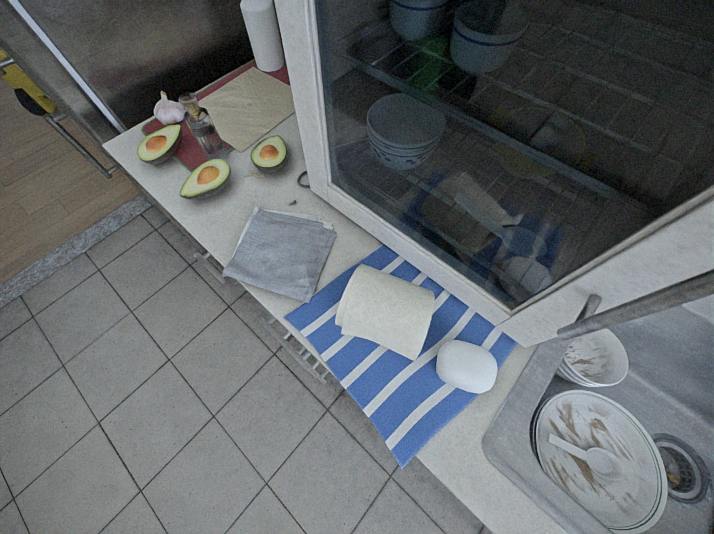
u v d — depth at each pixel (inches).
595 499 18.85
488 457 14.00
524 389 15.33
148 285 52.53
